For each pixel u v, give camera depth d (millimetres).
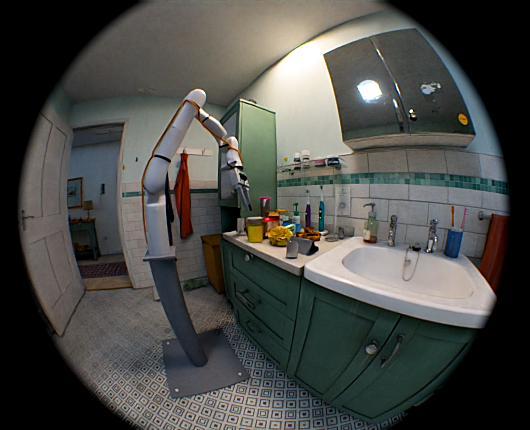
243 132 892
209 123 610
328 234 757
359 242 568
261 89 1153
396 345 150
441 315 90
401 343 156
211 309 1191
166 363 499
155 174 436
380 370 169
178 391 326
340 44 450
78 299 551
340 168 698
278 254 506
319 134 780
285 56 834
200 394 357
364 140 482
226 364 614
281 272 494
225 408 296
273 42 678
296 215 875
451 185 254
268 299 569
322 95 698
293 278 450
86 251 1423
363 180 612
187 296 1339
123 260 1864
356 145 555
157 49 485
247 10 326
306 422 197
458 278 151
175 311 500
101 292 899
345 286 282
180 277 1619
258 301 610
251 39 640
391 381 125
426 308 124
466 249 188
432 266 283
